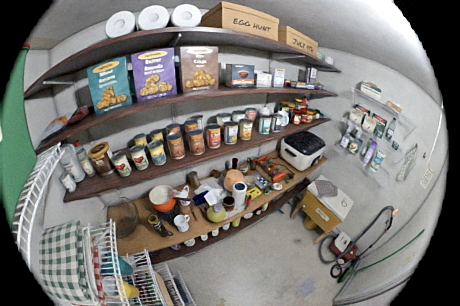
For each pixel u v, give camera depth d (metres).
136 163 0.589
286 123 0.997
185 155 0.714
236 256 1.374
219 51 0.768
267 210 1.471
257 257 1.346
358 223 1.061
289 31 0.553
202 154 0.721
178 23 0.354
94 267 0.187
